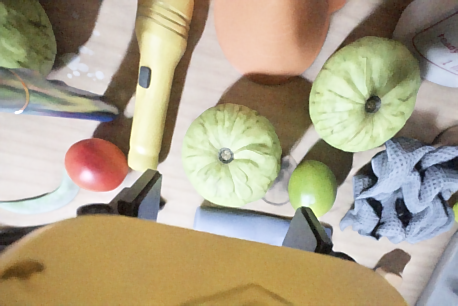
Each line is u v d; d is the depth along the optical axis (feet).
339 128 0.748
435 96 0.953
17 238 0.220
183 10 0.696
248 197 0.764
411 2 0.812
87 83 0.834
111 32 0.793
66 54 0.802
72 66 0.814
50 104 0.537
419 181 0.908
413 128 0.988
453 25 0.635
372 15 0.843
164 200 0.995
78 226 0.175
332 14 0.831
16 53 0.621
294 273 0.199
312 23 0.745
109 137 0.897
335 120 0.735
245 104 0.901
